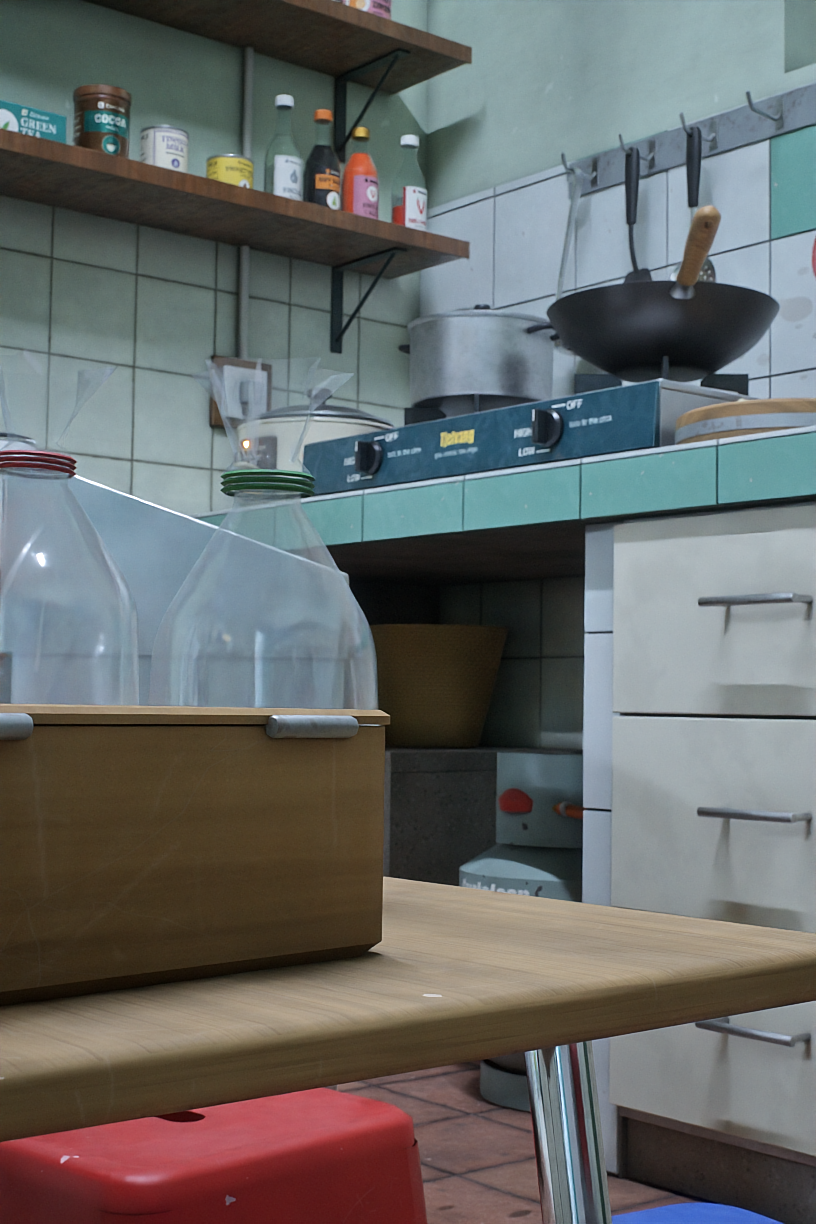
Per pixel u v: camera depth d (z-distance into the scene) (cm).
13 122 241.7
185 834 42.3
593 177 274.6
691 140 251.7
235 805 43.5
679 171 261.0
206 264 279.4
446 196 305.9
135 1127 104.0
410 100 309.2
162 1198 92.6
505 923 54.8
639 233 267.0
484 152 298.4
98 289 266.3
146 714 41.4
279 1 265.7
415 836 249.7
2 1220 98.4
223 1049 35.8
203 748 42.8
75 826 39.9
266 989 41.5
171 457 273.8
